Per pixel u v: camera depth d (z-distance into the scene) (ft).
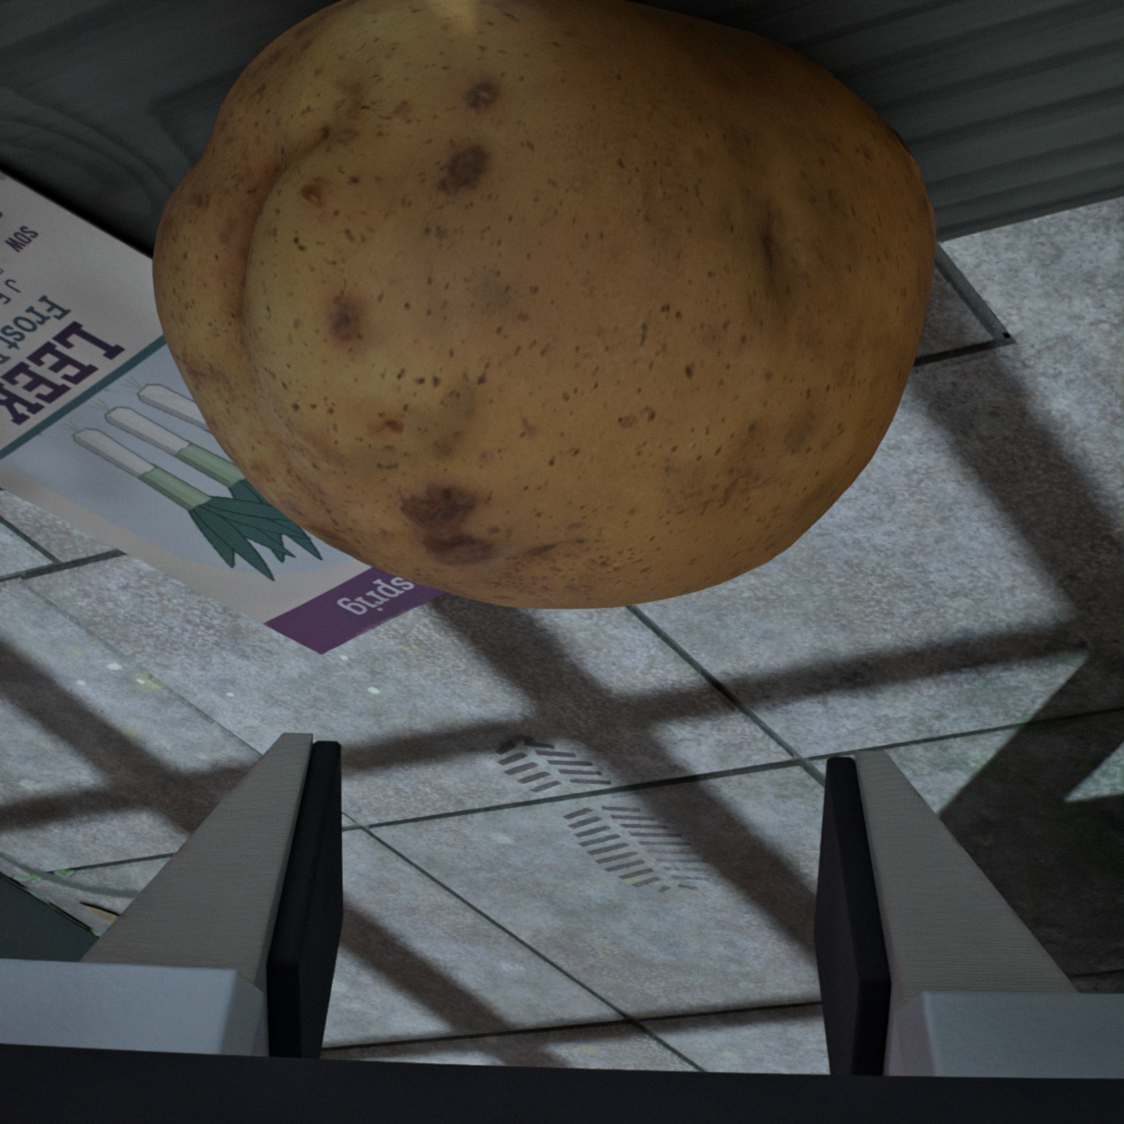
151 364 1.317
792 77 0.988
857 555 6.216
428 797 7.700
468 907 8.361
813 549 6.224
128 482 1.420
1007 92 1.067
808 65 1.007
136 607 6.980
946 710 6.784
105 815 8.186
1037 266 5.208
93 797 8.085
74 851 8.466
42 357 1.326
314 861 0.580
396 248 0.910
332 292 0.919
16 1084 0.438
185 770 7.817
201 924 0.543
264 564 1.473
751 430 0.954
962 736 6.918
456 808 7.735
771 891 7.878
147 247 1.251
